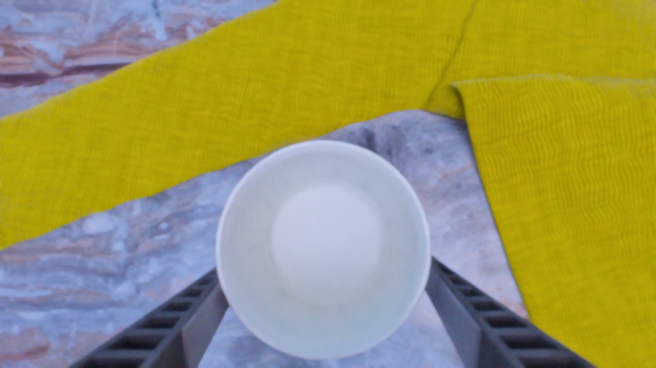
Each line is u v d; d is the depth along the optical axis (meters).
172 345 0.080
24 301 0.184
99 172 0.191
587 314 0.176
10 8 0.211
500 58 0.185
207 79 0.199
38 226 0.187
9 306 0.183
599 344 0.174
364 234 0.181
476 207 0.188
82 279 0.185
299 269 0.178
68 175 0.191
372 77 0.198
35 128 0.196
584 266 0.180
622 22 0.188
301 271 0.178
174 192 0.192
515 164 0.181
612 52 0.185
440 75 0.192
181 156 0.192
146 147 0.193
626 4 0.190
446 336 0.178
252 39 0.203
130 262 0.186
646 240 0.177
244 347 0.178
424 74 0.194
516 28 0.189
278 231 0.181
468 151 0.193
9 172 0.192
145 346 0.083
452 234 0.186
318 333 0.125
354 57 0.200
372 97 0.196
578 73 0.184
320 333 0.125
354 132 0.196
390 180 0.122
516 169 0.182
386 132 0.196
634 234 0.176
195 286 0.109
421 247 0.116
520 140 0.175
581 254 0.181
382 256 0.177
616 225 0.176
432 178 0.191
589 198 0.174
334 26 0.203
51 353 0.179
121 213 0.190
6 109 0.201
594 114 0.162
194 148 0.193
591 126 0.164
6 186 0.191
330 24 0.203
